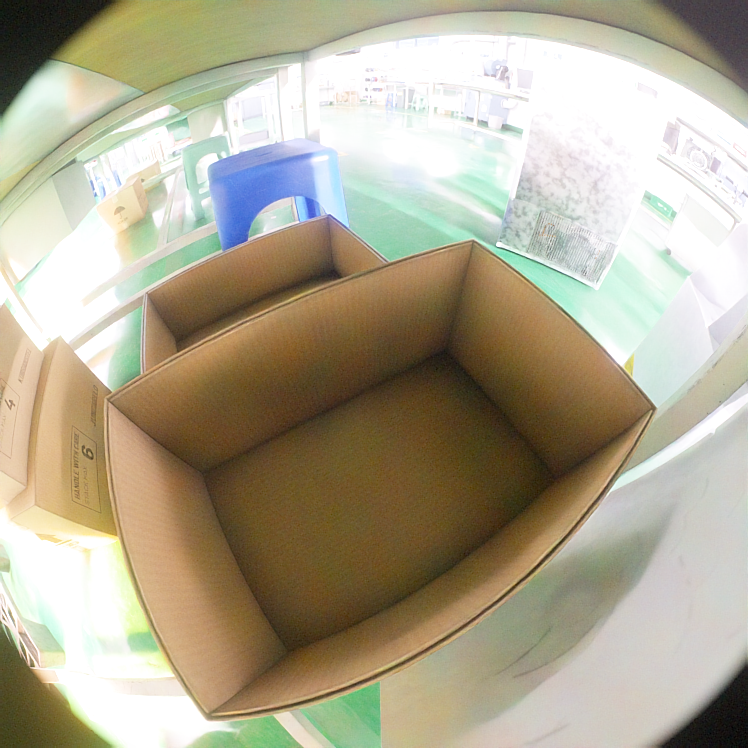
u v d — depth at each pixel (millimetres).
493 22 139
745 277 285
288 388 337
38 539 240
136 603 359
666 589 88
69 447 392
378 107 5732
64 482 328
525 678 110
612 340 873
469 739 67
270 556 307
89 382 567
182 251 1155
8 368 239
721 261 331
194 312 496
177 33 90
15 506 178
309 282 615
